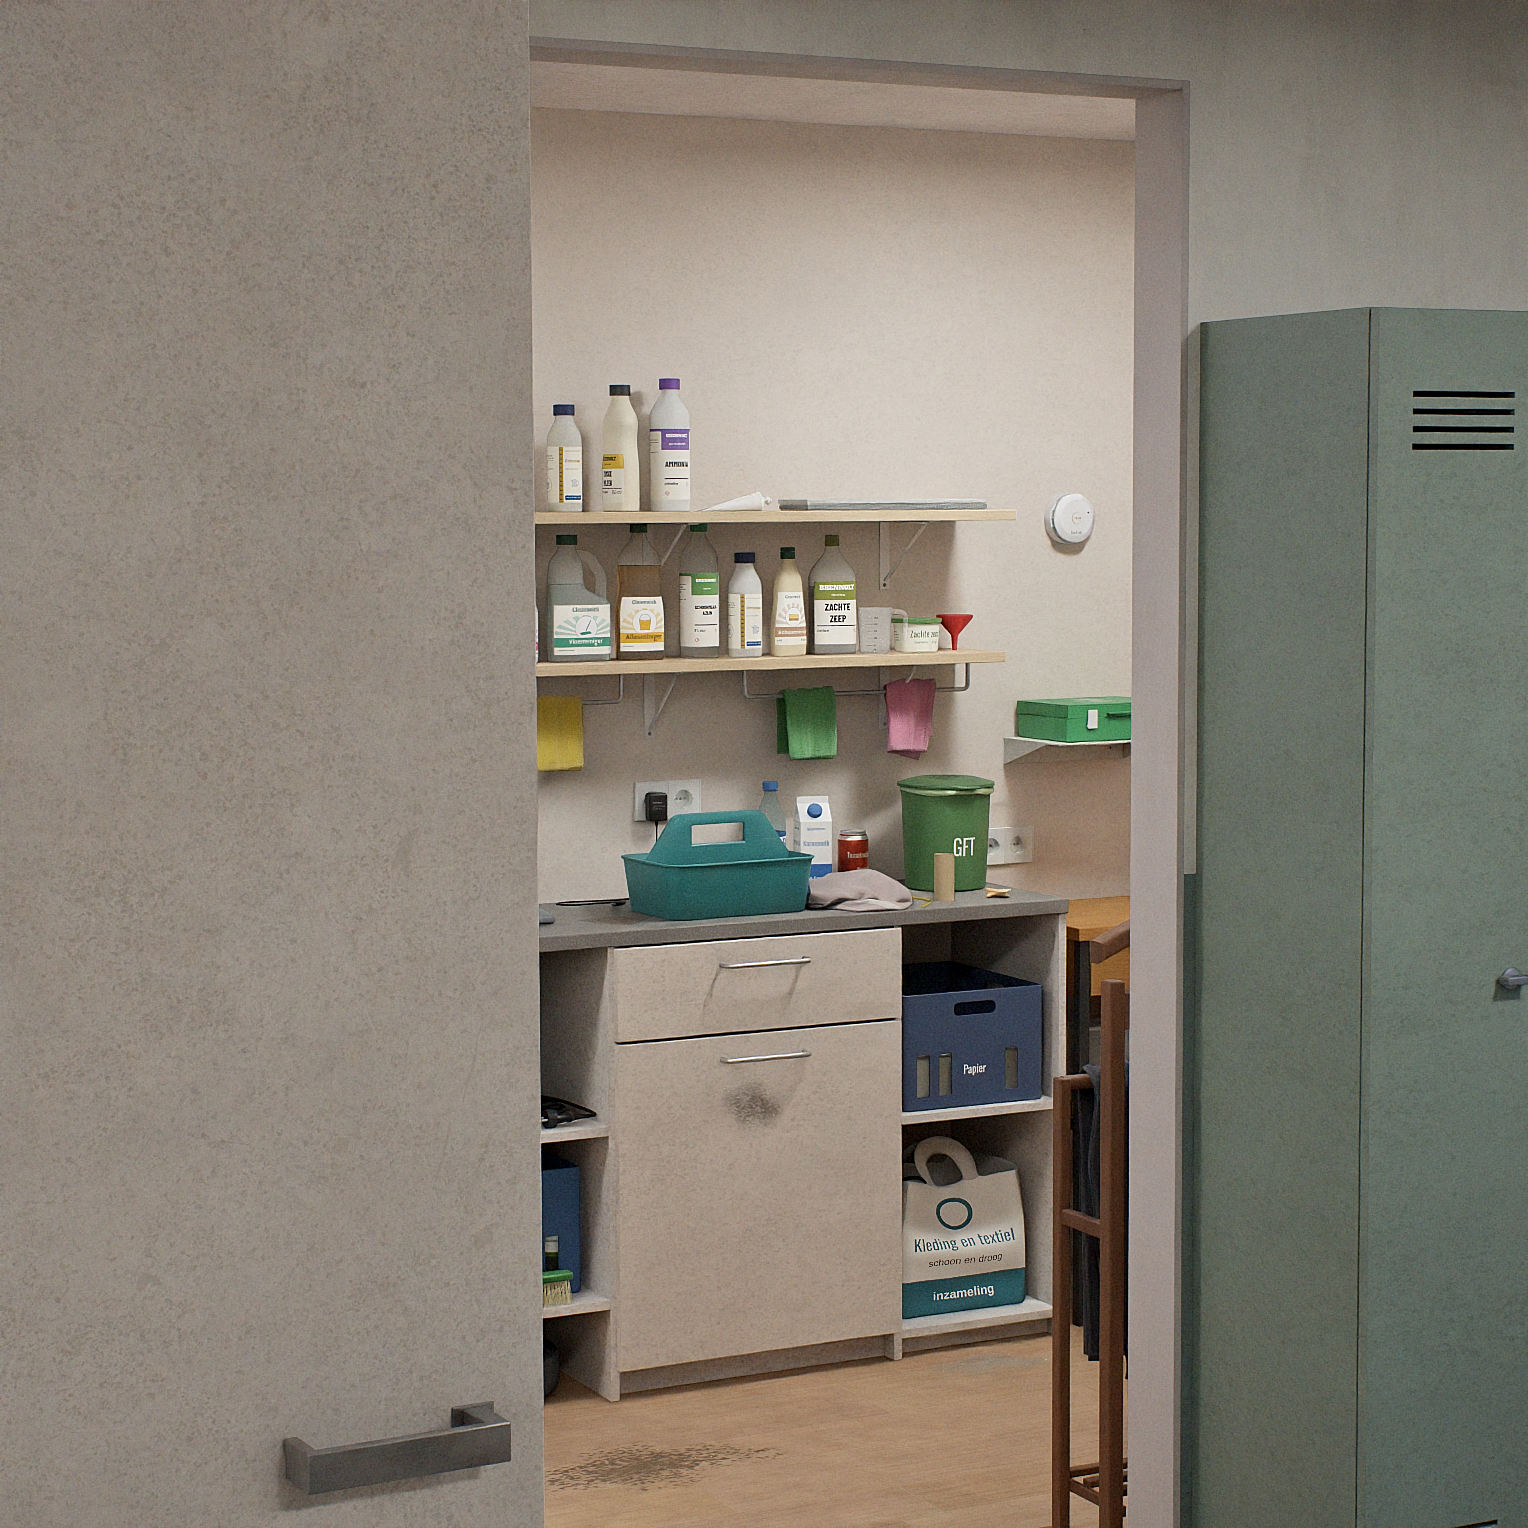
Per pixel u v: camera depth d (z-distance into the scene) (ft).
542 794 21.031
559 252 20.796
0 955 7.056
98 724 7.127
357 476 7.386
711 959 19.967
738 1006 20.080
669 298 21.184
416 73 7.385
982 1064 21.105
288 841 7.369
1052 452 22.652
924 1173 21.440
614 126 20.908
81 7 6.990
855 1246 20.607
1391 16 15.582
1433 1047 14.432
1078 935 21.426
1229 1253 15.310
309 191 7.278
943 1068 21.065
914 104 20.607
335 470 7.358
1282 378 14.628
